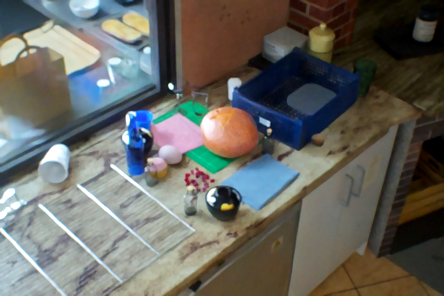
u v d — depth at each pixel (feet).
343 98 7.354
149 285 5.447
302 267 7.897
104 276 5.508
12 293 5.337
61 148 6.524
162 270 5.580
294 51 7.898
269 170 6.648
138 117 6.985
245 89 7.348
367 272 9.396
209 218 6.096
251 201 6.276
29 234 5.864
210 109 7.503
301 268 7.888
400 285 9.224
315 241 7.793
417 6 9.809
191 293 5.990
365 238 9.299
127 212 6.117
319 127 7.132
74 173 6.543
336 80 7.749
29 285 5.408
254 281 6.937
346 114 7.508
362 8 9.698
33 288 5.384
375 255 9.634
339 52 8.637
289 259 7.399
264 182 6.501
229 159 6.779
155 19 6.940
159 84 7.496
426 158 10.424
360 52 8.654
